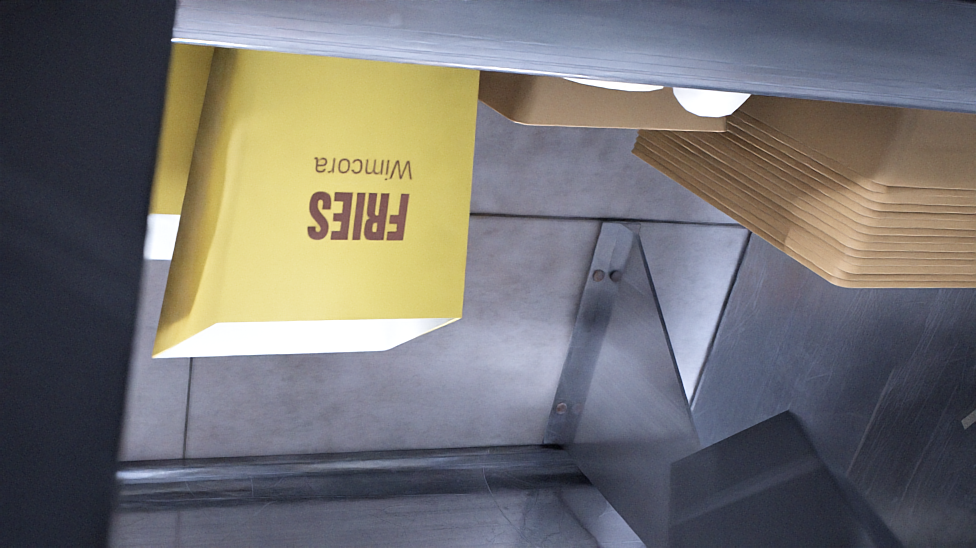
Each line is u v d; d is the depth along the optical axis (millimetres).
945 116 456
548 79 439
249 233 349
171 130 411
